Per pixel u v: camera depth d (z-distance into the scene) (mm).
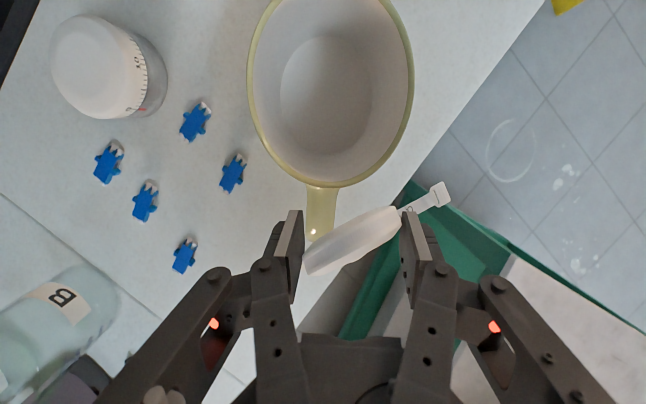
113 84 211
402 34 156
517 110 1034
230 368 340
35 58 261
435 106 282
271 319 84
